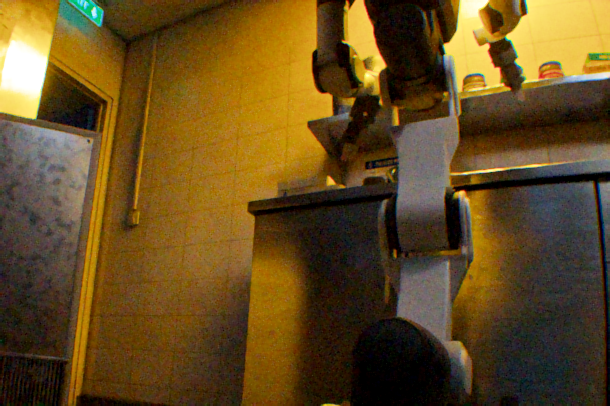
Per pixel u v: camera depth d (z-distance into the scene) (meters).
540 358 1.184
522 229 1.260
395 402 0.707
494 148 1.902
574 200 1.189
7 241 1.163
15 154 1.192
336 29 1.232
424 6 1.022
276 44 2.640
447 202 0.973
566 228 1.193
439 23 1.071
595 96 1.527
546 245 1.218
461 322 1.318
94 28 3.117
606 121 1.647
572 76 1.487
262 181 2.537
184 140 2.903
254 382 1.658
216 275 2.599
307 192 1.756
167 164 2.946
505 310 1.256
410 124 1.078
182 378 2.606
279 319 1.646
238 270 2.526
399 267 1.065
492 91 1.652
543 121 1.759
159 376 2.696
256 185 2.554
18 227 1.175
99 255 3.144
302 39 2.547
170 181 2.907
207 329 2.571
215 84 2.844
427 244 1.024
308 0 2.567
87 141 1.257
